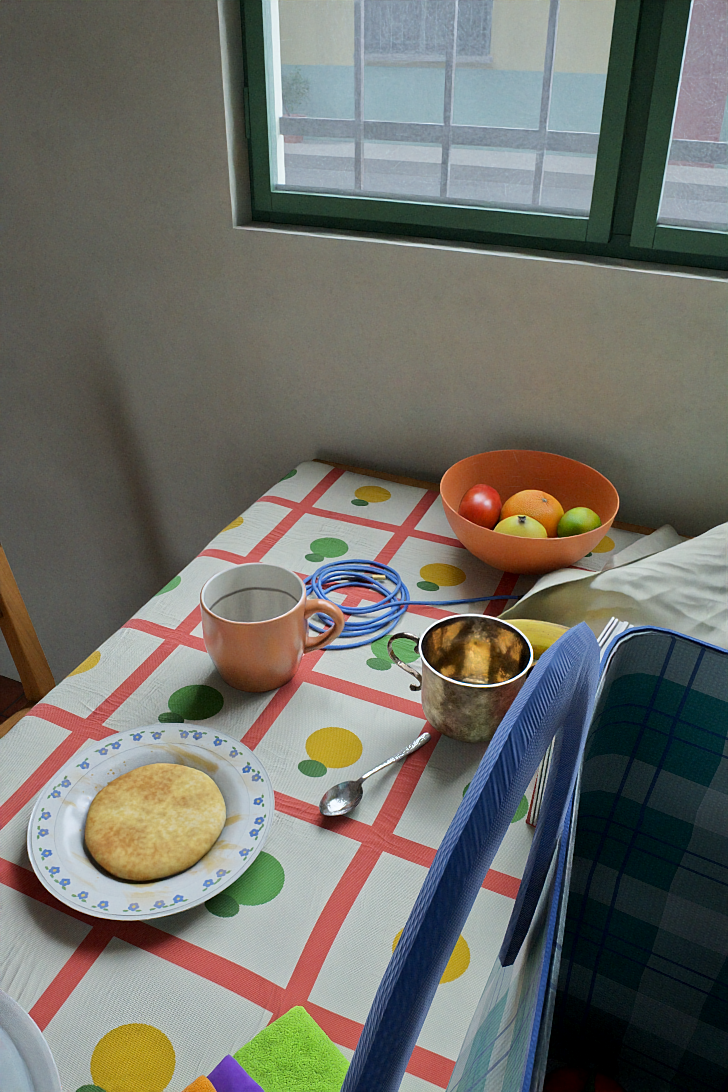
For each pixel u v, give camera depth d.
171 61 1.033
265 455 1.283
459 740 0.703
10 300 1.340
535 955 0.277
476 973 0.552
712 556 0.841
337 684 0.795
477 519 0.951
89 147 1.142
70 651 1.754
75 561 1.599
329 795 0.673
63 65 1.095
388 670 0.813
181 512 1.417
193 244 1.151
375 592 0.921
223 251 1.138
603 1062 0.494
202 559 0.971
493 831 0.139
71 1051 0.506
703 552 0.846
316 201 1.077
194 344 1.234
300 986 0.545
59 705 0.764
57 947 0.566
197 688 0.790
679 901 0.425
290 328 1.155
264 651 0.744
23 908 0.591
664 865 0.418
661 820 0.405
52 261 1.266
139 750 0.703
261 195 1.103
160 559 1.496
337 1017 0.527
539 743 0.152
